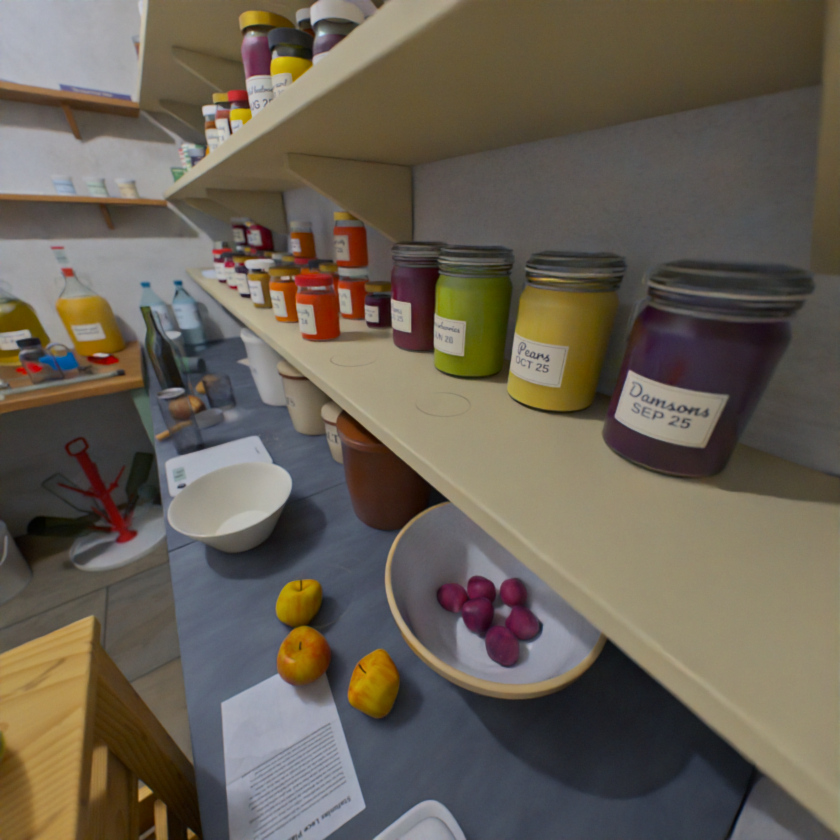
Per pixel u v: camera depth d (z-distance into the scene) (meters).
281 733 0.427
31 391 1.163
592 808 0.375
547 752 0.415
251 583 0.606
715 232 0.329
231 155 0.549
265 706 0.451
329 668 0.491
